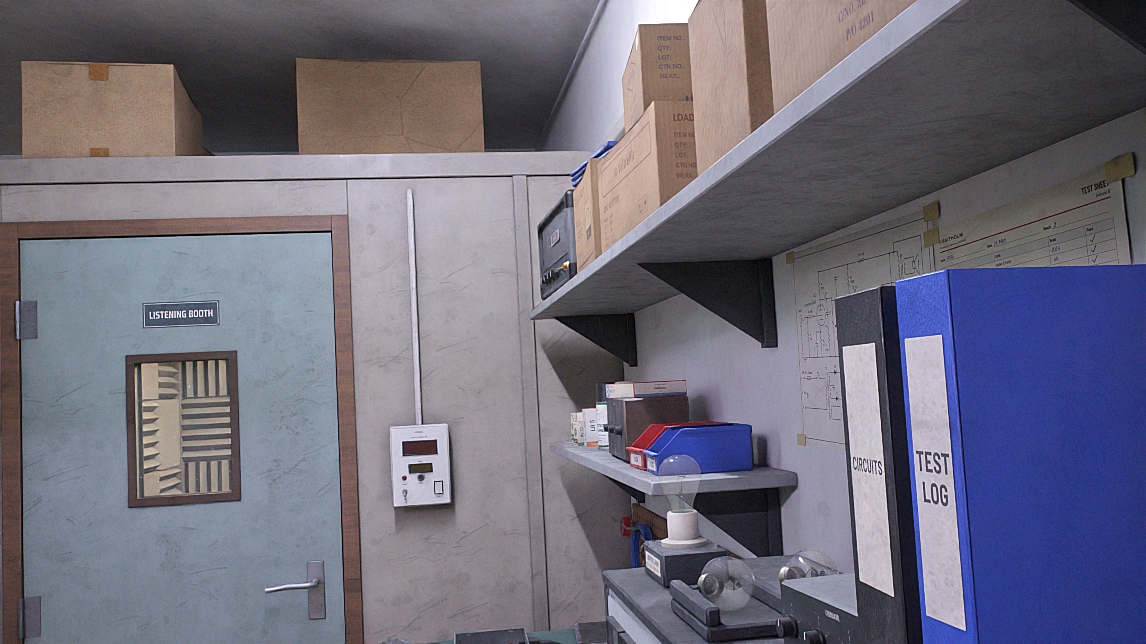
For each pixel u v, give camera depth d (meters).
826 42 0.714
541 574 2.683
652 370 2.427
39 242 2.547
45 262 2.545
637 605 1.152
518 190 2.761
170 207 2.611
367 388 2.656
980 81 0.655
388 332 2.678
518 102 3.874
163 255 2.594
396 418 2.662
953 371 0.479
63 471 2.511
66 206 2.569
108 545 2.514
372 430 2.649
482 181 2.755
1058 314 0.497
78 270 2.557
